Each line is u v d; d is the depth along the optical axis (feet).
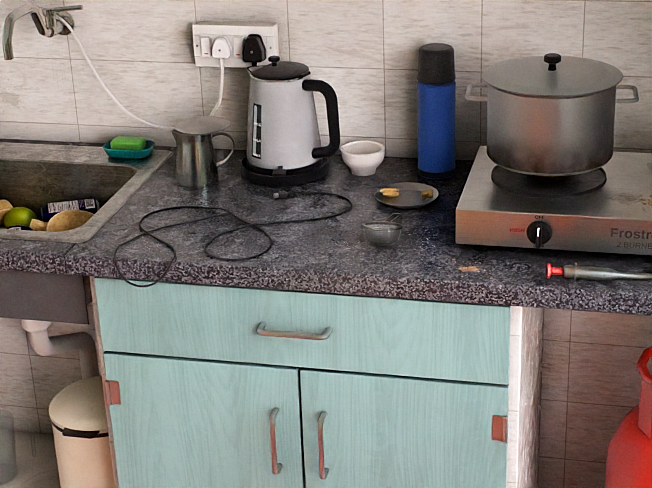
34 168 9.360
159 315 7.874
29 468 10.389
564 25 8.517
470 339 7.452
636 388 9.447
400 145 9.115
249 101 8.722
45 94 9.598
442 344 7.507
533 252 7.605
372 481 8.000
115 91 9.457
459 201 7.594
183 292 7.769
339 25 8.868
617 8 8.395
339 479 8.051
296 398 7.886
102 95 9.494
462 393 7.606
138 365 8.056
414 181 8.705
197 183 8.732
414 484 7.938
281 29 8.976
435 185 8.625
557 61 7.556
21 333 10.516
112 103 9.501
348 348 7.662
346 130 9.164
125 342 8.010
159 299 7.828
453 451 7.779
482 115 8.890
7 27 8.512
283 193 8.500
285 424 7.980
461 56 8.759
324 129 9.199
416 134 9.055
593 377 9.491
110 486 9.160
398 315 7.497
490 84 7.504
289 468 8.105
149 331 7.937
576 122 7.377
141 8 9.152
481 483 7.824
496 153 7.663
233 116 9.321
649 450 7.832
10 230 8.174
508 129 7.515
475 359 7.496
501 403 7.573
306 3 8.860
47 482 10.200
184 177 8.737
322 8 8.848
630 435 7.995
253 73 8.616
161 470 8.342
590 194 7.616
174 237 7.999
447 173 8.710
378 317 7.533
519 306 7.268
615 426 9.611
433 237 7.850
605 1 8.395
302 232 7.996
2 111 9.739
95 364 10.132
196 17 9.084
